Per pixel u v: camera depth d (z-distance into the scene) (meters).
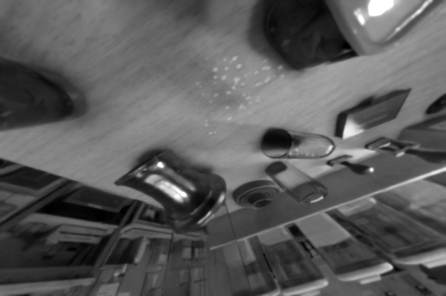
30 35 0.093
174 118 0.156
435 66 0.177
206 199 0.141
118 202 1.243
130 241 1.325
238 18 0.108
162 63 0.118
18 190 0.663
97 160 0.175
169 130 0.165
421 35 0.145
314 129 0.215
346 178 0.307
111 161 0.181
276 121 0.188
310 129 0.213
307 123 0.203
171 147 0.184
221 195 0.149
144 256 1.388
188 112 0.154
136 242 1.268
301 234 1.383
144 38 0.105
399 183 0.252
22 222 0.786
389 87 0.186
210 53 0.120
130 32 0.102
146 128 0.158
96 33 0.099
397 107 0.197
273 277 1.523
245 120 0.177
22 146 0.144
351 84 0.171
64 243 0.966
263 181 0.285
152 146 0.177
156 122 0.155
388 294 1.076
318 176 0.336
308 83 0.158
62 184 1.069
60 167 0.172
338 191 0.292
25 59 0.101
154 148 0.180
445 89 0.210
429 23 0.139
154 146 0.177
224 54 0.123
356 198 0.265
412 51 0.156
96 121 0.141
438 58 0.169
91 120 0.140
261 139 0.207
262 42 0.122
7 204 0.667
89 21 0.094
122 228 1.123
